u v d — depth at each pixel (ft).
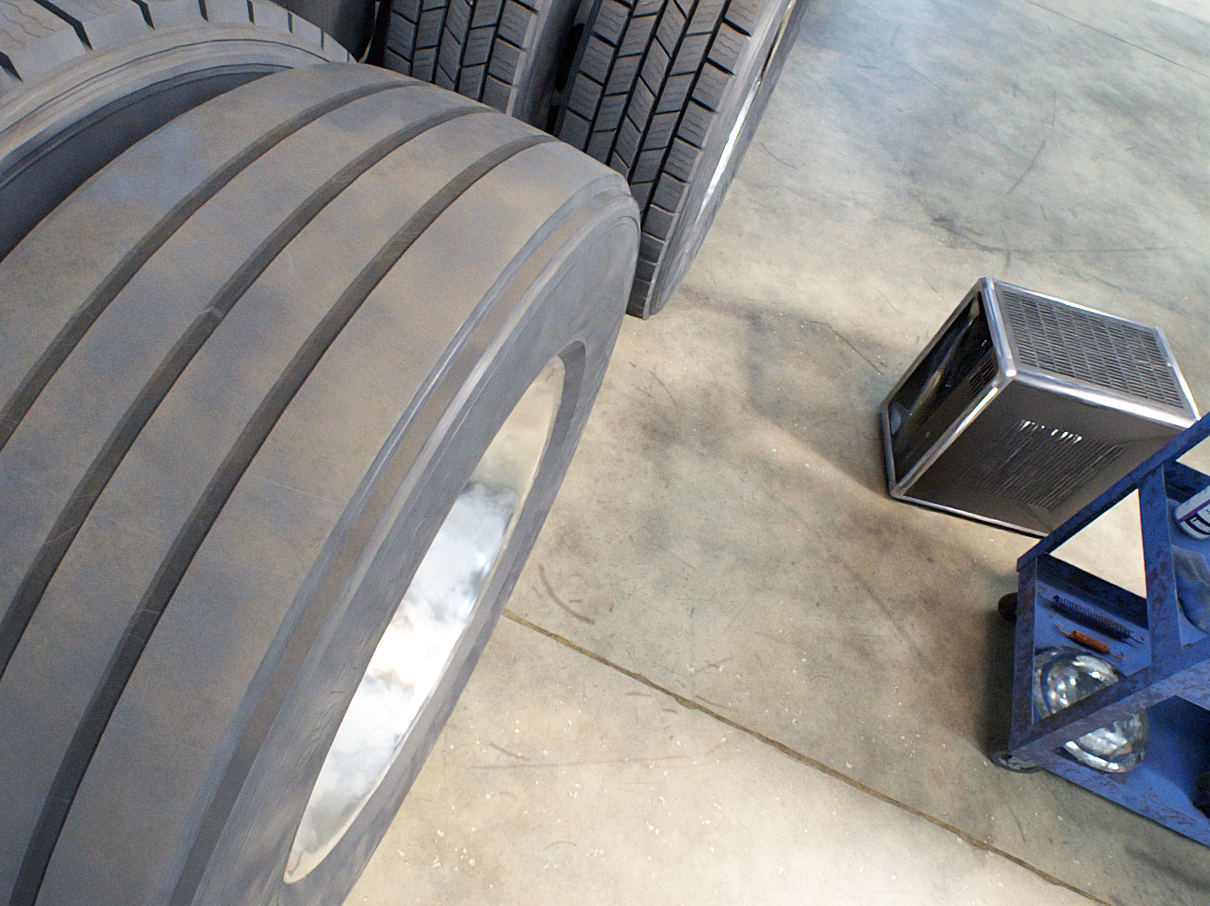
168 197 1.570
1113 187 10.694
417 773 3.736
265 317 1.475
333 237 1.590
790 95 10.127
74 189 1.837
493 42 4.371
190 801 1.323
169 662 1.319
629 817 4.528
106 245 1.501
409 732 3.516
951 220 9.221
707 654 5.242
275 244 1.557
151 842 1.325
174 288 1.475
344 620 1.431
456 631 3.779
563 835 4.393
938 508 6.376
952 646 5.725
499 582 3.944
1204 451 7.747
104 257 1.489
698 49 4.121
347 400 1.446
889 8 12.624
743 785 4.786
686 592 5.483
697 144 4.308
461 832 4.285
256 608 1.339
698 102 4.246
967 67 11.951
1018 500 6.163
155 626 1.322
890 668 5.499
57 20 1.760
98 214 1.535
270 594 1.344
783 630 5.482
